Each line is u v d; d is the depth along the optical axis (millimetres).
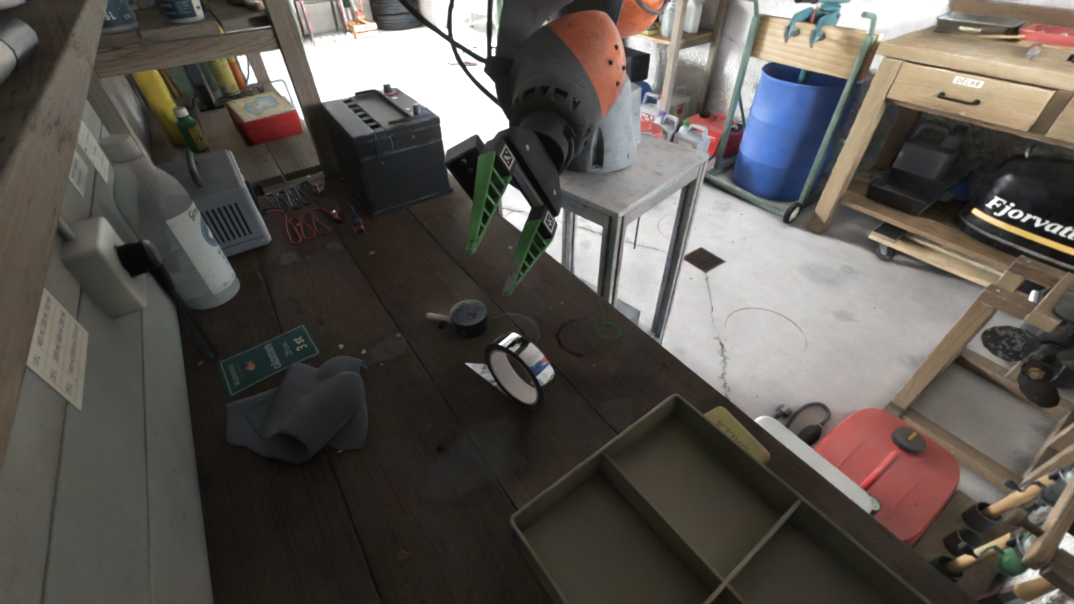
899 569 430
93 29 336
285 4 887
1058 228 1675
